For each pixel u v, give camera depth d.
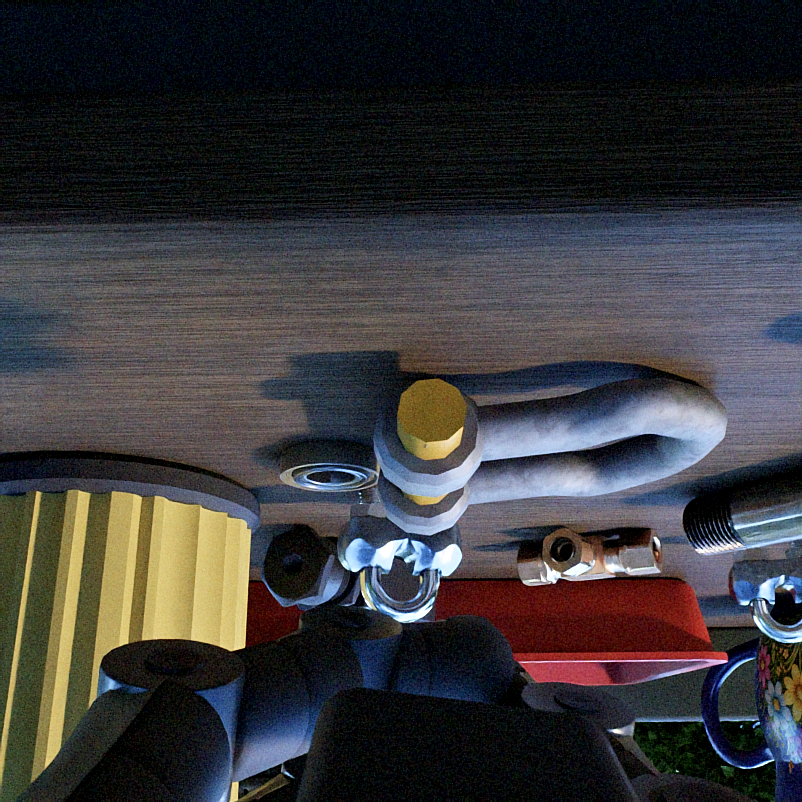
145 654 0.110
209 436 0.251
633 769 0.119
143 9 0.194
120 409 0.230
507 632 0.458
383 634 0.132
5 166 0.153
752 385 0.220
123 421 0.239
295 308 0.178
